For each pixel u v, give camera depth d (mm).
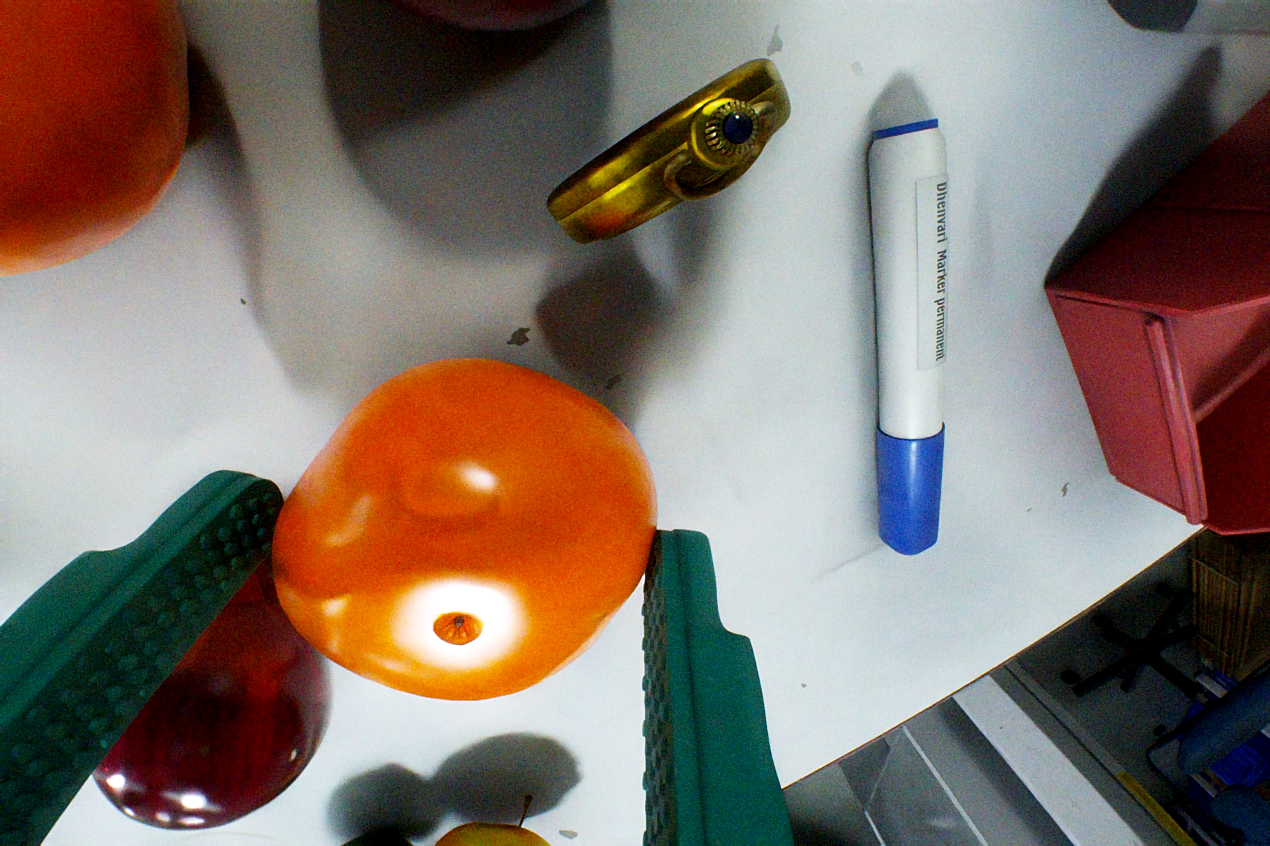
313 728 121
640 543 93
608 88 104
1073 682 1686
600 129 107
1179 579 1618
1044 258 138
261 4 87
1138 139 127
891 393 136
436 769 192
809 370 141
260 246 106
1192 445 131
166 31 66
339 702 168
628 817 231
